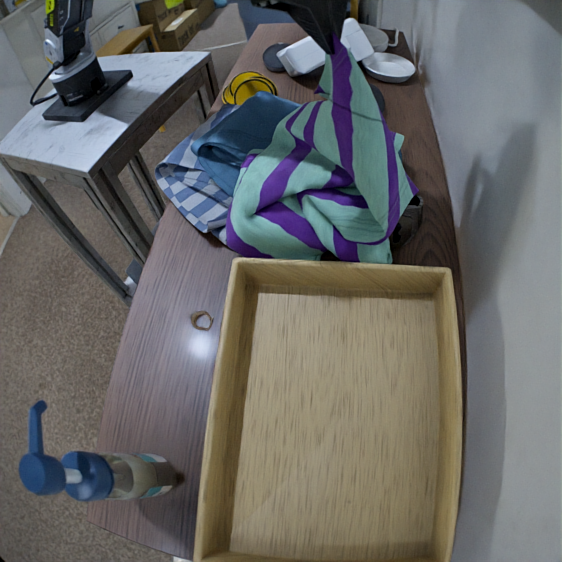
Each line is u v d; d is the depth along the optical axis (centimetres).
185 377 29.2
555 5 12.3
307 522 22.4
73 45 39.5
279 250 31.9
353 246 30.6
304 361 28.8
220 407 24.8
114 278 100.7
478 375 28.9
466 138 35.6
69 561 74.8
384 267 28.2
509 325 24.2
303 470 24.5
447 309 26.7
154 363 29.9
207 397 28.2
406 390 26.9
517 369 21.8
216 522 22.6
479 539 19.0
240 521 22.6
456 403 22.6
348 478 23.9
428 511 21.7
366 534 21.4
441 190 37.1
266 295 31.8
